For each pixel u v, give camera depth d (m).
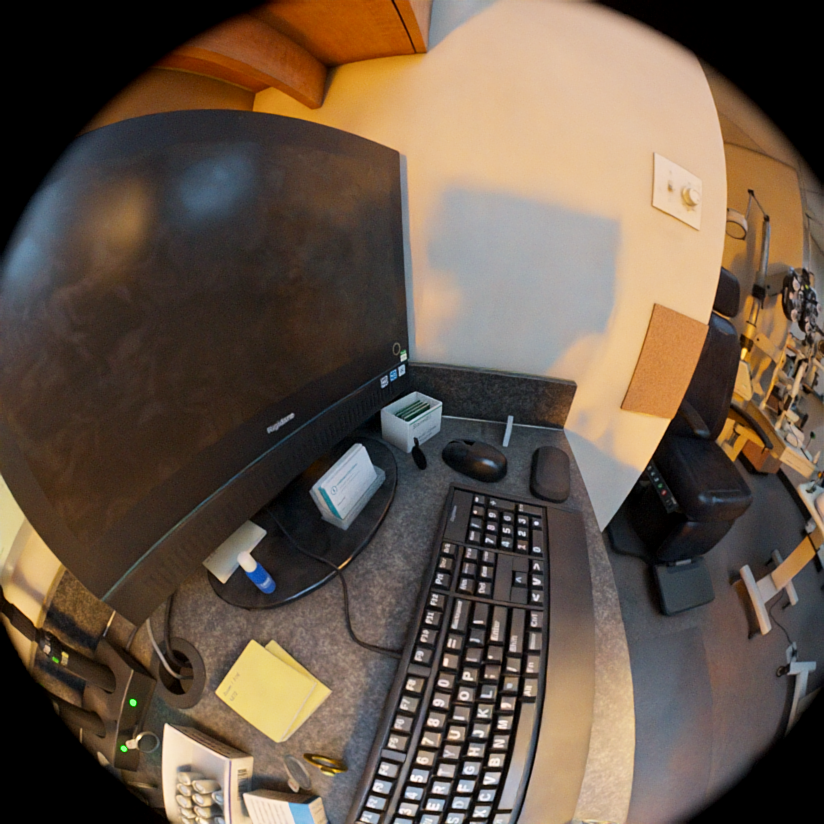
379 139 0.274
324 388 0.307
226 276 0.165
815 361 0.476
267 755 0.106
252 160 0.128
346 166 0.213
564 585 0.265
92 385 0.091
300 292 0.237
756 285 0.671
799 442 0.539
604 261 0.351
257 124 0.106
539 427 0.532
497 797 0.087
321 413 0.312
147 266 0.102
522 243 0.362
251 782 0.072
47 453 0.059
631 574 1.028
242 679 0.156
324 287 0.262
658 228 0.287
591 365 0.463
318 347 0.281
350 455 0.346
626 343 0.425
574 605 0.246
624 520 1.239
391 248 0.334
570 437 0.560
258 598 0.233
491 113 0.229
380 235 0.306
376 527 0.327
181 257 0.124
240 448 0.224
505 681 0.180
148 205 0.078
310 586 0.256
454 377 0.496
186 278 0.135
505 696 0.169
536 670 0.187
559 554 0.298
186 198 0.102
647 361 0.429
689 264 0.304
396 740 0.133
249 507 0.245
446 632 0.225
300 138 0.150
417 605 0.243
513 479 0.417
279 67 0.092
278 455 0.270
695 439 0.987
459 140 0.269
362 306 0.323
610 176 0.258
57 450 0.068
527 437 0.505
